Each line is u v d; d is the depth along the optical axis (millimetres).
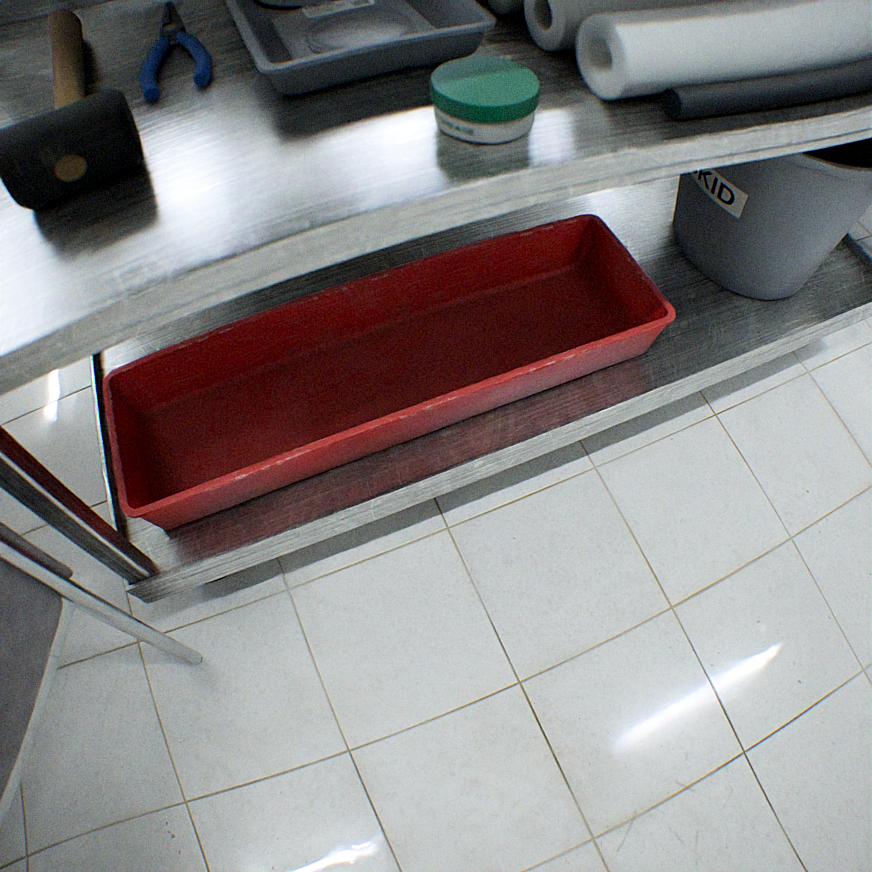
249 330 654
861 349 915
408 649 714
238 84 424
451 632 723
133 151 352
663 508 791
